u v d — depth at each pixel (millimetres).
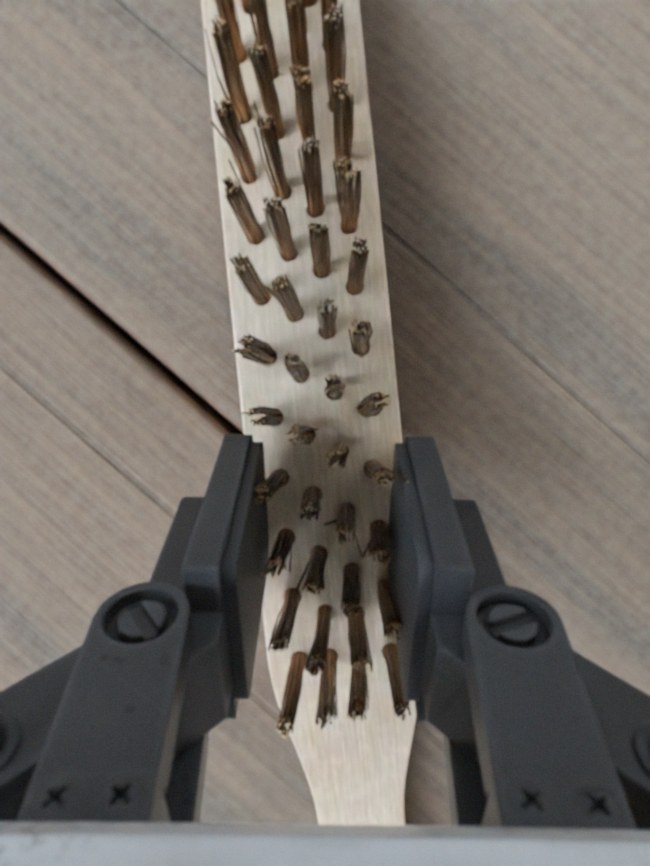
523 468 148
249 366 123
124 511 153
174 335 151
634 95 141
